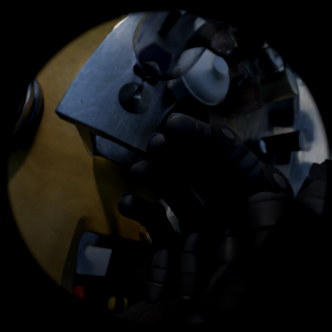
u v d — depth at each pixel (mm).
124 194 107
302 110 505
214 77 247
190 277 79
